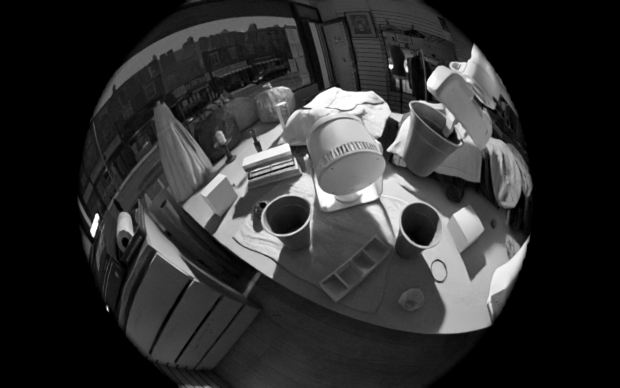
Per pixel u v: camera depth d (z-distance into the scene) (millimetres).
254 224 534
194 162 778
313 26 2011
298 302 1052
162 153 626
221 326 658
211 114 874
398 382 326
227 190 595
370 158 353
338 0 1170
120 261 237
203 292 556
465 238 274
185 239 958
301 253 435
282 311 1016
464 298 200
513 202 188
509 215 221
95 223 183
